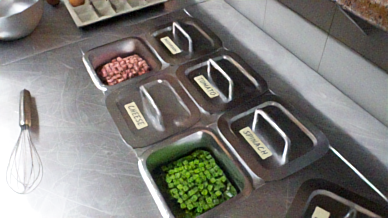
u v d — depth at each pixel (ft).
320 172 1.823
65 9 3.175
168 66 2.516
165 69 2.492
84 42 2.778
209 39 2.746
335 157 1.889
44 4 3.258
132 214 1.691
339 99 2.209
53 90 2.372
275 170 1.826
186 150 2.100
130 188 1.796
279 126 1.923
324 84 2.316
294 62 2.496
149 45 2.715
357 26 1.808
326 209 1.666
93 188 1.804
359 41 1.986
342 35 2.083
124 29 2.895
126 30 2.883
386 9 1.300
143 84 2.361
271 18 2.658
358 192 1.731
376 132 2.004
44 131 2.103
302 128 2.046
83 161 1.931
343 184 1.767
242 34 2.778
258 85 2.311
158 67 2.496
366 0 1.361
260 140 2.007
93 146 2.006
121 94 2.302
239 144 1.959
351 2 1.427
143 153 1.944
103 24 2.964
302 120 2.072
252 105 2.179
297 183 1.781
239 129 2.074
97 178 1.847
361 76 2.073
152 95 2.317
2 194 1.798
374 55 1.929
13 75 2.506
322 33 2.228
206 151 2.110
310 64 2.454
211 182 1.917
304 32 2.380
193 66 2.487
